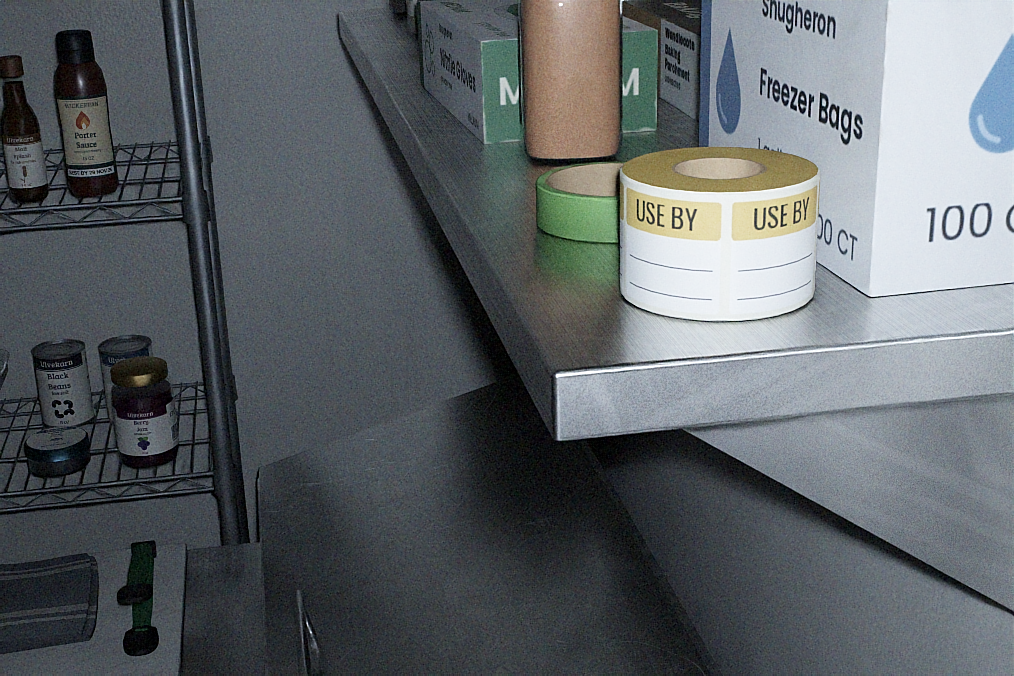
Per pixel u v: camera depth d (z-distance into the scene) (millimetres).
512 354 661
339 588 1511
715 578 1409
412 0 1436
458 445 1735
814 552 1134
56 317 2157
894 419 696
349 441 1841
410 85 1190
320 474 1778
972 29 609
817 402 596
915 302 636
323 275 2211
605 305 644
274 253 2184
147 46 2046
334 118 2130
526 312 638
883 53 606
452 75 1050
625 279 645
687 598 1517
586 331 613
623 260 646
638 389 579
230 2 2045
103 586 1777
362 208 2185
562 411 576
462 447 1727
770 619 1255
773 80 725
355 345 2260
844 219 660
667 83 1081
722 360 581
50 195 2093
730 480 1332
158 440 1895
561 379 571
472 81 982
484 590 1422
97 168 1755
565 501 1534
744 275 611
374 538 1587
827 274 677
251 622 1711
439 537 1546
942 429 703
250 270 2187
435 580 1467
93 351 2186
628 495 1739
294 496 1744
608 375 574
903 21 601
